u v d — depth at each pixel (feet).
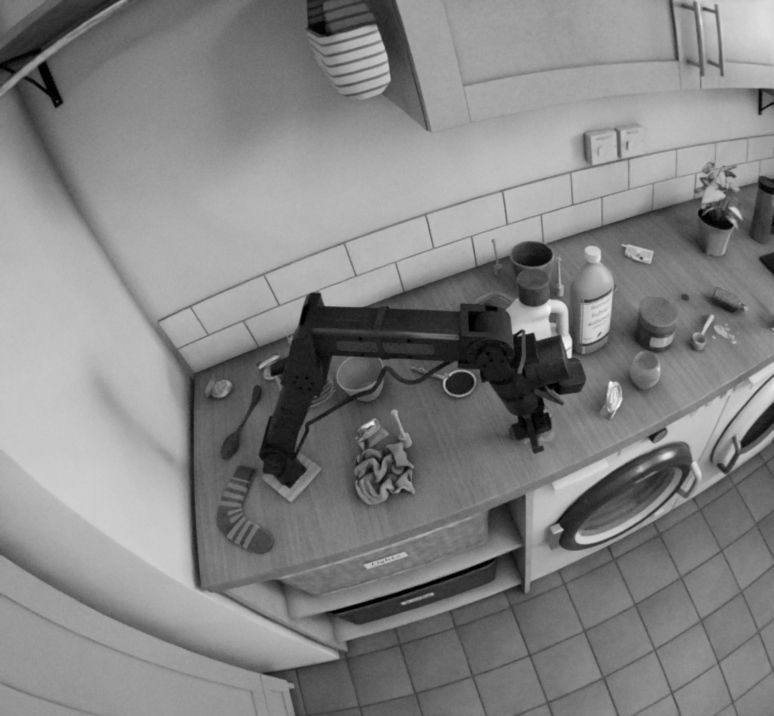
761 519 4.446
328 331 2.043
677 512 4.983
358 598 3.843
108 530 2.181
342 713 4.408
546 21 1.899
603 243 4.004
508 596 4.986
